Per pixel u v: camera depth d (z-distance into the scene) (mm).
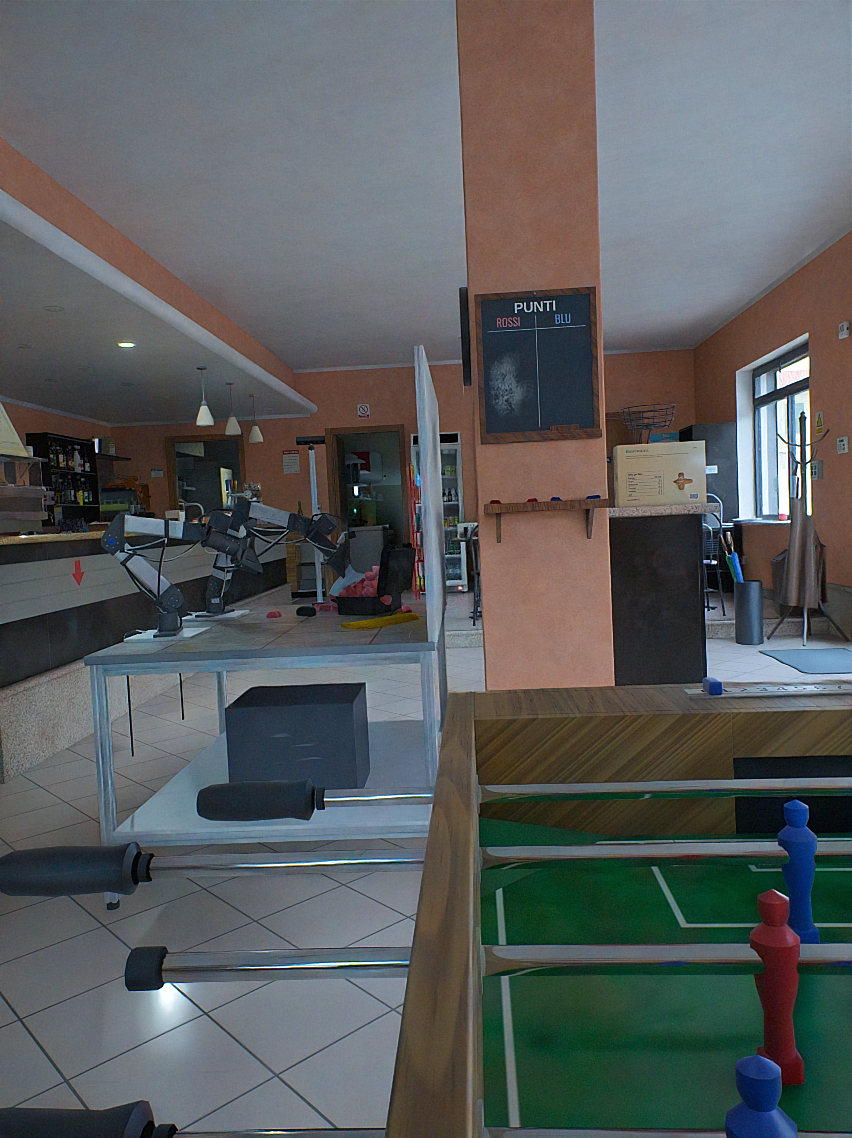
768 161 4937
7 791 3691
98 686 2458
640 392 10563
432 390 2949
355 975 483
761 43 3680
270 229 5618
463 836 539
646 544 3258
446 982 374
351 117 4126
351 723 2584
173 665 2436
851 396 6258
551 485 2848
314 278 6782
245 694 2795
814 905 681
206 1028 1886
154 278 6127
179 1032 1877
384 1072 1707
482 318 2819
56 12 3232
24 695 3990
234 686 5783
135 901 2536
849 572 6410
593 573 2858
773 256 6850
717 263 6953
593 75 2762
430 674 2403
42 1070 1780
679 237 6221
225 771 3013
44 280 4657
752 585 6421
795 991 470
